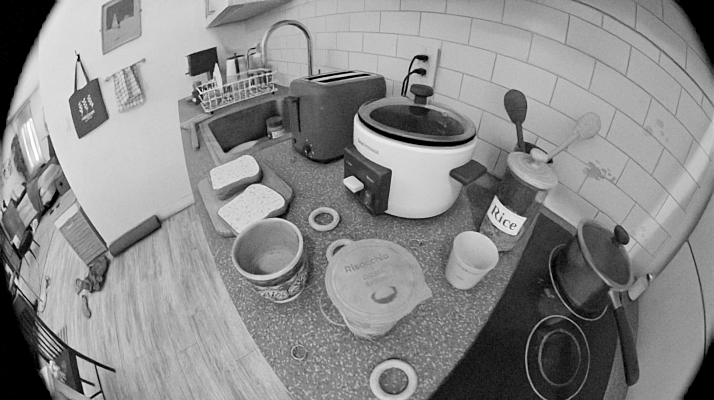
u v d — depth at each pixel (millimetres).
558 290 287
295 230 272
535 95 380
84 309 628
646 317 179
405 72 608
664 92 117
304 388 200
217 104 871
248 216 360
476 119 523
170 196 1505
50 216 1097
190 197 1654
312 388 201
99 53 485
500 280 319
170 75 1059
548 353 211
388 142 319
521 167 275
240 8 680
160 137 1231
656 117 160
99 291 838
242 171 437
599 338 201
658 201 204
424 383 210
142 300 951
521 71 377
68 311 513
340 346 245
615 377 135
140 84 904
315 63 886
